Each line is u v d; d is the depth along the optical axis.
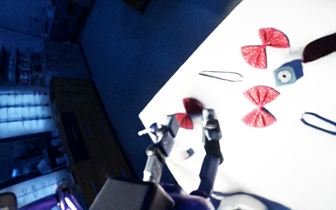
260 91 0.269
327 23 0.192
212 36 0.334
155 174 0.102
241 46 0.286
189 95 0.390
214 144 0.090
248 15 0.273
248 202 0.269
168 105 0.440
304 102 0.221
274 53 0.250
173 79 0.422
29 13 2.306
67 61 2.389
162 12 1.446
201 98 0.368
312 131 0.214
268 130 0.269
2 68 1.782
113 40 2.102
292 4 0.217
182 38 1.313
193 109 0.380
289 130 0.241
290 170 0.239
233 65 0.309
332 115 0.195
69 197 0.261
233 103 0.316
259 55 0.266
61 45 2.546
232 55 0.308
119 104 2.069
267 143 0.270
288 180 0.241
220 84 0.333
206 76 0.343
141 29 1.676
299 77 0.224
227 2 1.003
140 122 1.784
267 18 0.249
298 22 0.215
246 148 0.300
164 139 0.124
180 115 0.398
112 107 2.206
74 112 1.879
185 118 0.389
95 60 2.543
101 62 2.383
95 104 2.236
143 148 1.782
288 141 0.243
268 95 0.262
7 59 1.923
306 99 0.219
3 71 1.767
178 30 1.334
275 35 0.240
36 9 2.325
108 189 0.055
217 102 0.341
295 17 0.217
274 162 0.260
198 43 1.212
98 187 1.440
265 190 0.271
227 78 0.320
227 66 0.318
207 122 0.114
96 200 0.052
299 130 0.229
